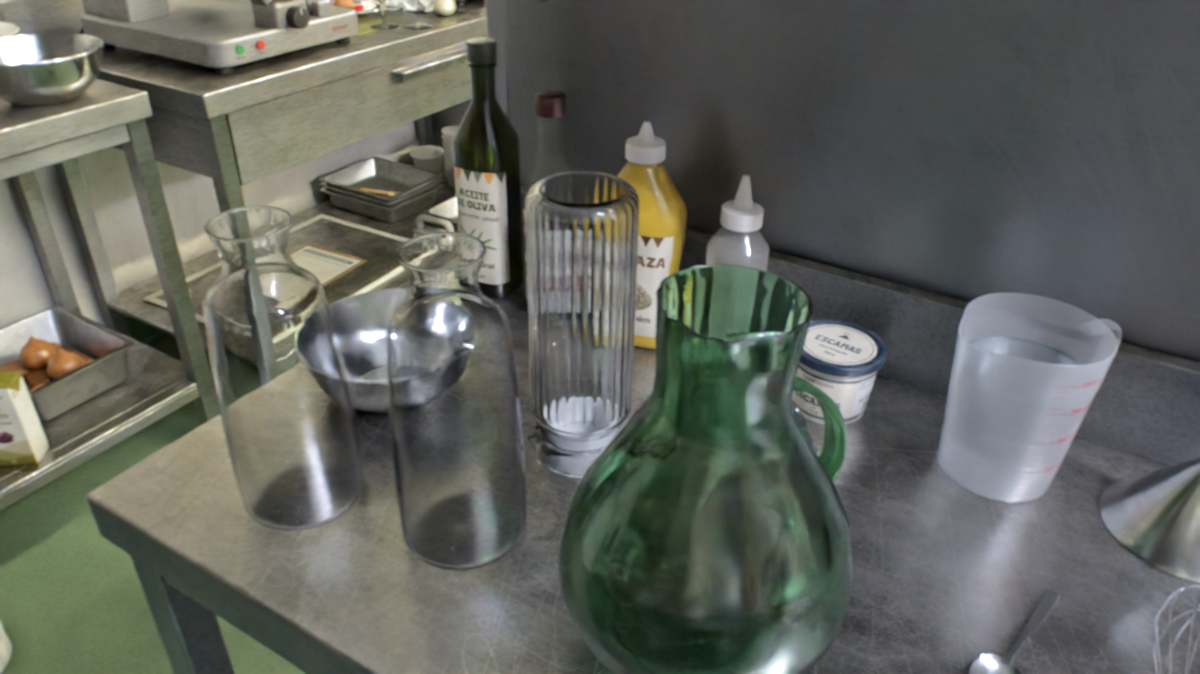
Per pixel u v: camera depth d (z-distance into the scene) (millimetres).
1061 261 787
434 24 2275
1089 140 732
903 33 771
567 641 613
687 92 908
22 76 1543
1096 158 735
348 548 684
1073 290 792
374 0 2367
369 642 608
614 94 955
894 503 741
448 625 622
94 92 1708
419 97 2253
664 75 913
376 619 626
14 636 1658
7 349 2054
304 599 640
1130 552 696
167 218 1851
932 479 768
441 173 3213
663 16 884
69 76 1592
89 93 1702
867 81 806
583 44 948
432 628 620
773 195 908
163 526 700
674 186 873
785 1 813
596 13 922
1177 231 727
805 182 883
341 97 2027
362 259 2595
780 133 874
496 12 987
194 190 2549
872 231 869
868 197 855
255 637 711
